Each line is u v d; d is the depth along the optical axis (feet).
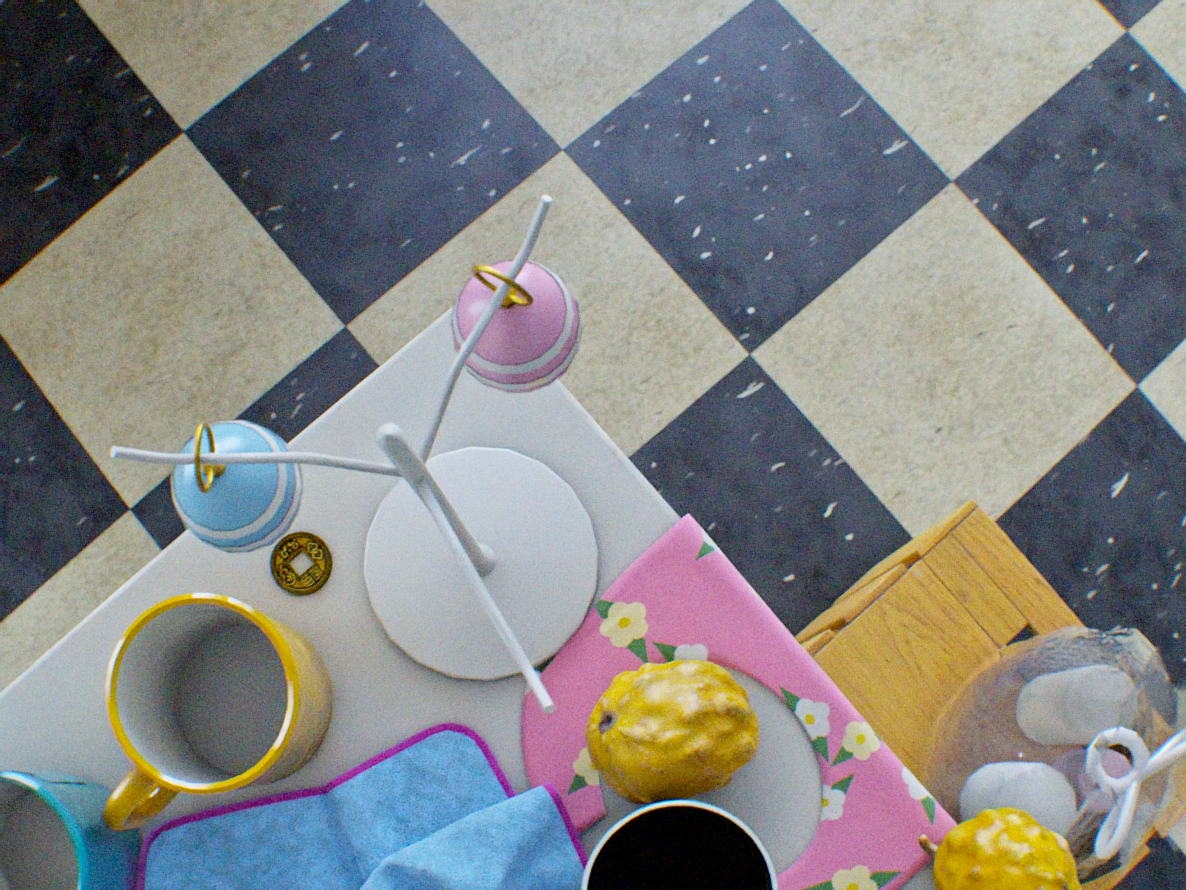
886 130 5.698
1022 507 5.432
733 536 5.423
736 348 5.547
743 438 5.486
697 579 2.434
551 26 5.785
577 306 1.775
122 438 5.504
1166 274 5.590
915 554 3.914
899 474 5.458
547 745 2.390
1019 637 5.347
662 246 5.619
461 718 2.404
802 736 2.394
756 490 5.452
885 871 2.348
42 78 5.775
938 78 5.738
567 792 2.377
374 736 2.399
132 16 5.818
